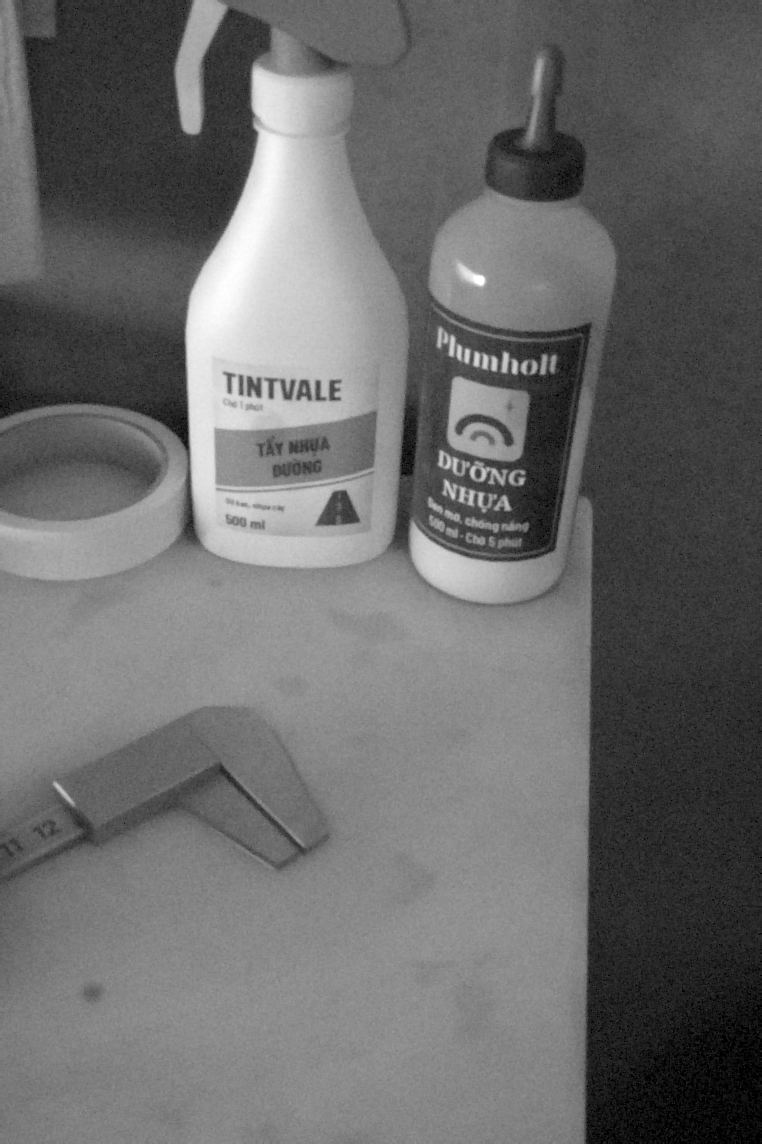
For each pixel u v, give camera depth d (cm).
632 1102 98.9
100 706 50.6
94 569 56.2
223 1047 39.9
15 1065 39.1
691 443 65.9
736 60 55.1
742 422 64.9
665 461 66.6
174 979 41.6
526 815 47.6
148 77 58.4
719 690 74.9
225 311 51.0
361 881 45.0
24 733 49.4
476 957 42.9
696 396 64.3
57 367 67.6
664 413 65.1
